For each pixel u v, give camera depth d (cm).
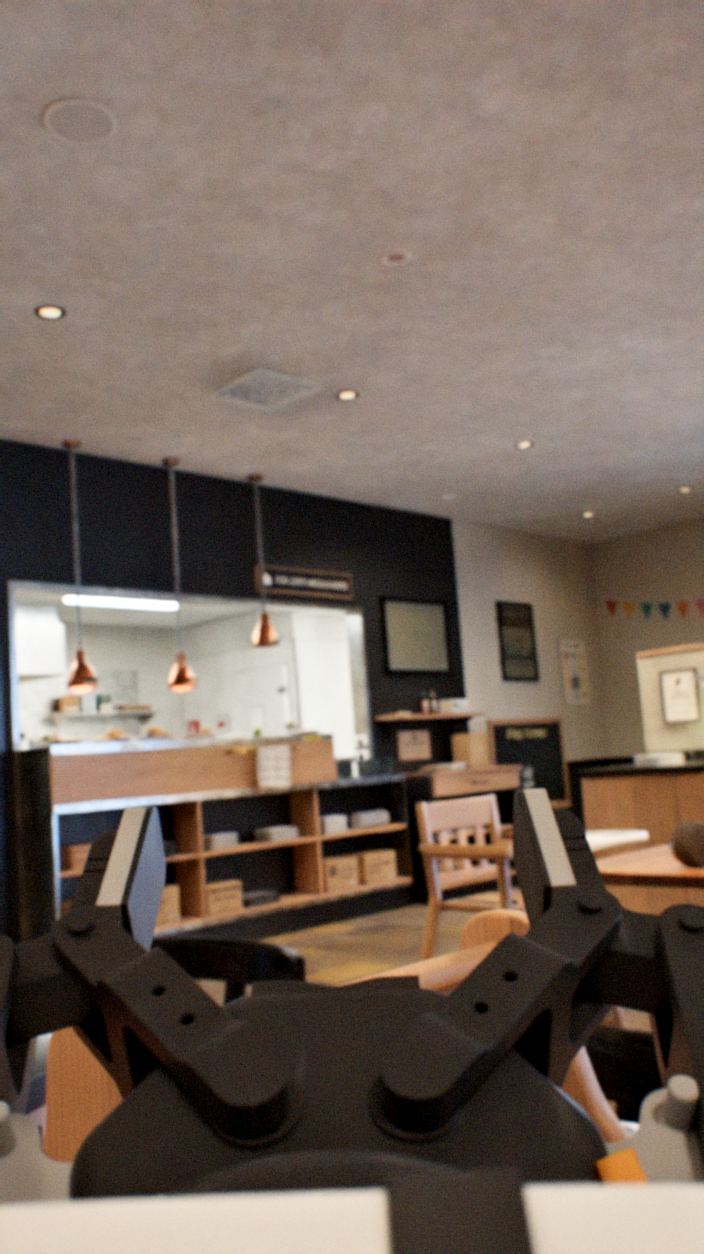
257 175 340.5
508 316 465.4
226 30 272.5
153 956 18.7
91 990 19.0
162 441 607.8
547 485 773.4
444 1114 15.6
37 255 382.6
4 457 582.8
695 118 325.5
